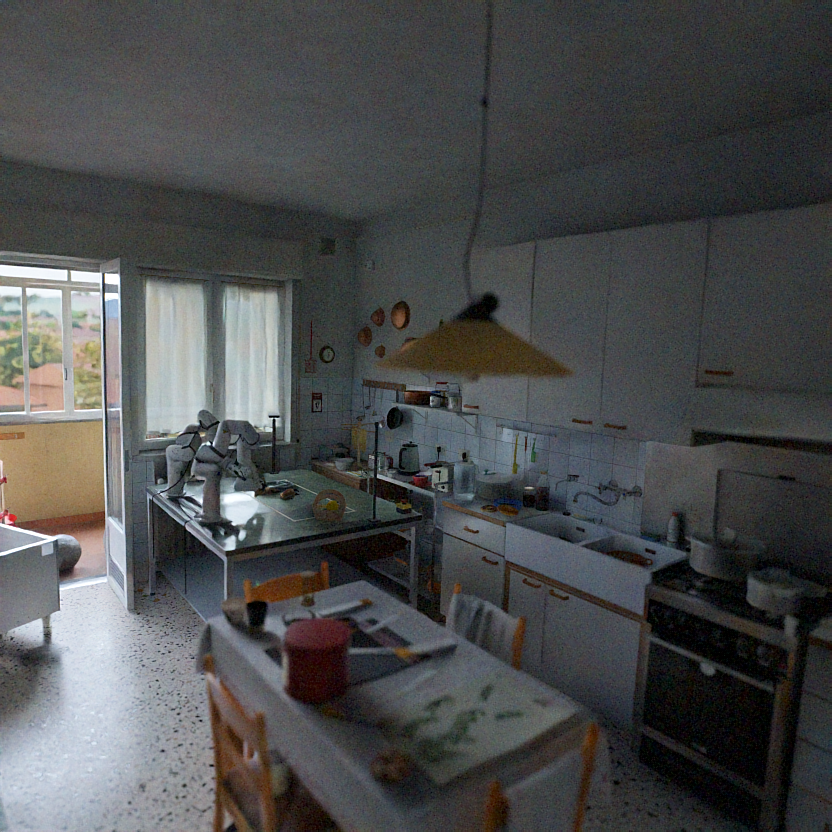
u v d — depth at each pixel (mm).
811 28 1859
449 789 1443
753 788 2378
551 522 3605
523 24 1925
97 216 4002
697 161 2925
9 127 3057
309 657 1744
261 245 4721
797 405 2302
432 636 2209
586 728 1728
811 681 2122
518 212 3833
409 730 1646
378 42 2080
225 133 3079
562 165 3428
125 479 3890
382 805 1394
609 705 2934
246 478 3576
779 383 2380
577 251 3103
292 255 4891
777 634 2149
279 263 4830
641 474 3231
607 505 3279
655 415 2805
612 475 3372
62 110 2805
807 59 2059
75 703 2970
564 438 3620
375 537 4693
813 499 2548
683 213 2993
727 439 2859
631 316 2879
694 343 2644
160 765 2566
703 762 2384
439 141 3099
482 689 1858
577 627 3067
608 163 3311
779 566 2665
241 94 2571
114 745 2678
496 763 1532
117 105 2729
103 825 2230
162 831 2217
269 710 1872
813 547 2555
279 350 5044
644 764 2657
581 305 3099
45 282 5436
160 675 3256
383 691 1847
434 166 3546
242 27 2003
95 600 4133
